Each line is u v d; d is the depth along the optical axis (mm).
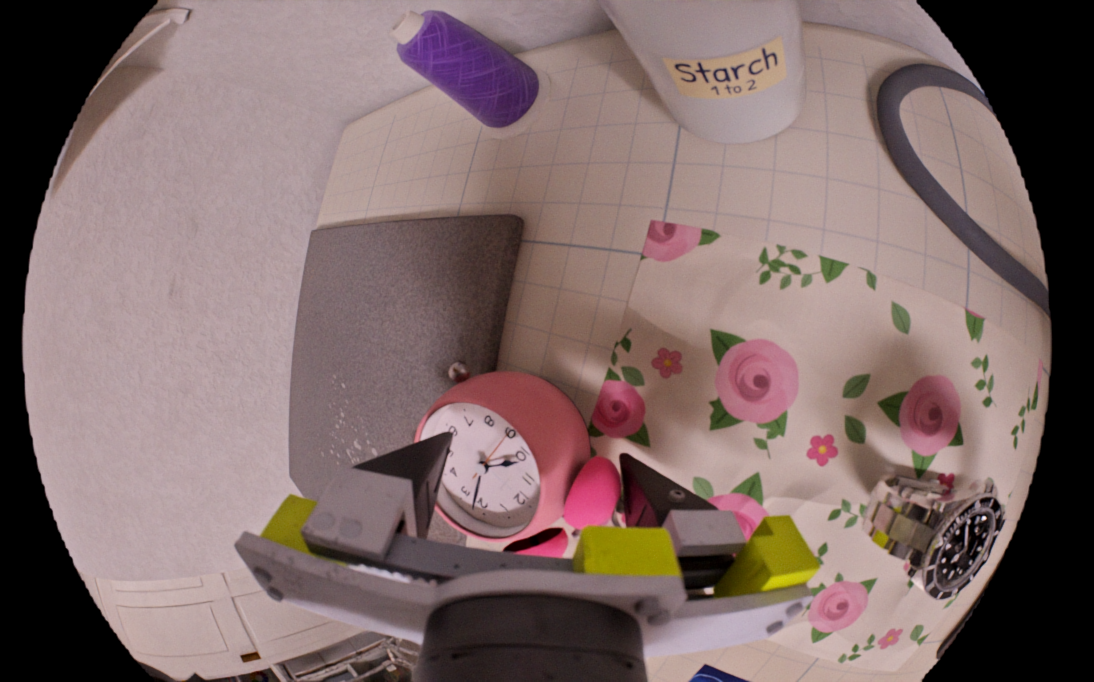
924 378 96
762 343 141
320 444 360
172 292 312
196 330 349
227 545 406
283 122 366
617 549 75
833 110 116
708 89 110
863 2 77
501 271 212
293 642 1224
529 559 84
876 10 75
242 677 1154
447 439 154
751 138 136
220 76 261
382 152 336
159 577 289
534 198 215
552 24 207
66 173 111
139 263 265
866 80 101
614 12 91
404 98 326
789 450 131
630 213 179
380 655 1678
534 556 85
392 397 272
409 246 268
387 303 282
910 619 74
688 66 101
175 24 120
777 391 136
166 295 306
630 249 179
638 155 176
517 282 220
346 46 246
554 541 160
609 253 185
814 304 128
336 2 179
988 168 60
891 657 72
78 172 137
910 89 81
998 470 61
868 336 113
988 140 53
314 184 434
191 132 270
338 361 333
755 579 78
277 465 477
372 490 92
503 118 213
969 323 81
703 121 136
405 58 159
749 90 104
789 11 68
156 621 752
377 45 248
